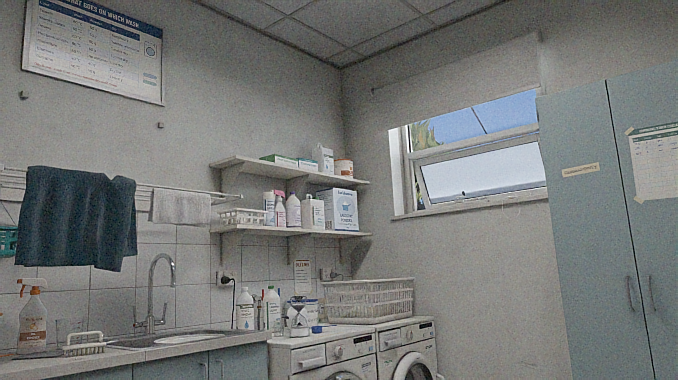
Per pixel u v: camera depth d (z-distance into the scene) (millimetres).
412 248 3067
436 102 2977
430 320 2852
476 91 2808
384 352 2459
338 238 3310
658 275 1839
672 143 1855
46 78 2009
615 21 2434
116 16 2292
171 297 2287
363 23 3019
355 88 3533
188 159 2482
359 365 2291
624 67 2384
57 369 1391
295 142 3134
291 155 3085
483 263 2749
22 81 1936
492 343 2665
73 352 1554
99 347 1594
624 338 1889
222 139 2674
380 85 3383
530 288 2564
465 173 3190
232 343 1869
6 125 1868
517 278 2614
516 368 2566
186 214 2020
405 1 2792
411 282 2958
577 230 2043
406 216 3094
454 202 3057
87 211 1638
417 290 3010
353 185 3288
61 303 1917
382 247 3220
